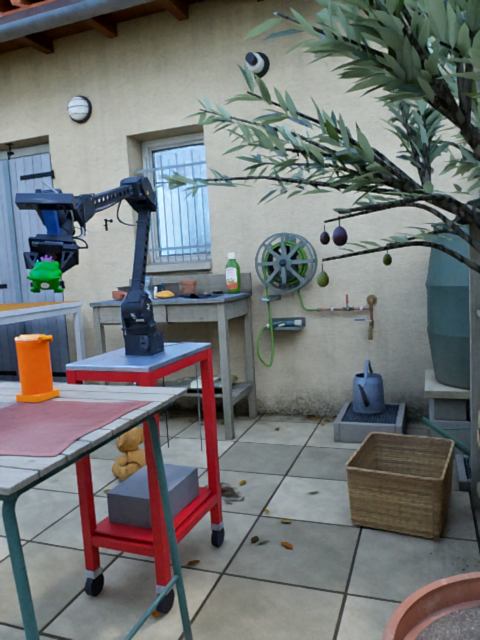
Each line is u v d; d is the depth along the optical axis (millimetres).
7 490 749
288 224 3314
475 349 1962
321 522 2015
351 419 2959
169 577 1530
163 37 3456
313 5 3101
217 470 1855
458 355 2457
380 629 1411
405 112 803
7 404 1241
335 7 584
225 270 3311
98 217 3798
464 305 2398
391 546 1813
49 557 1873
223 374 2994
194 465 2672
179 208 3651
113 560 1834
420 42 531
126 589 1657
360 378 3028
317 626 1438
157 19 3456
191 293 3244
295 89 3198
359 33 553
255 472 2539
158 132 3611
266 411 3521
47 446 914
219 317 2960
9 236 4107
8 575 1773
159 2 3144
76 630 1478
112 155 3697
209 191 3474
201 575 1709
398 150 3034
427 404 3149
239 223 3428
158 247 3908
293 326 3341
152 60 3504
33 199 1116
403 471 2258
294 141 893
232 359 3562
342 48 535
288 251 3262
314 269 3214
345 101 3104
